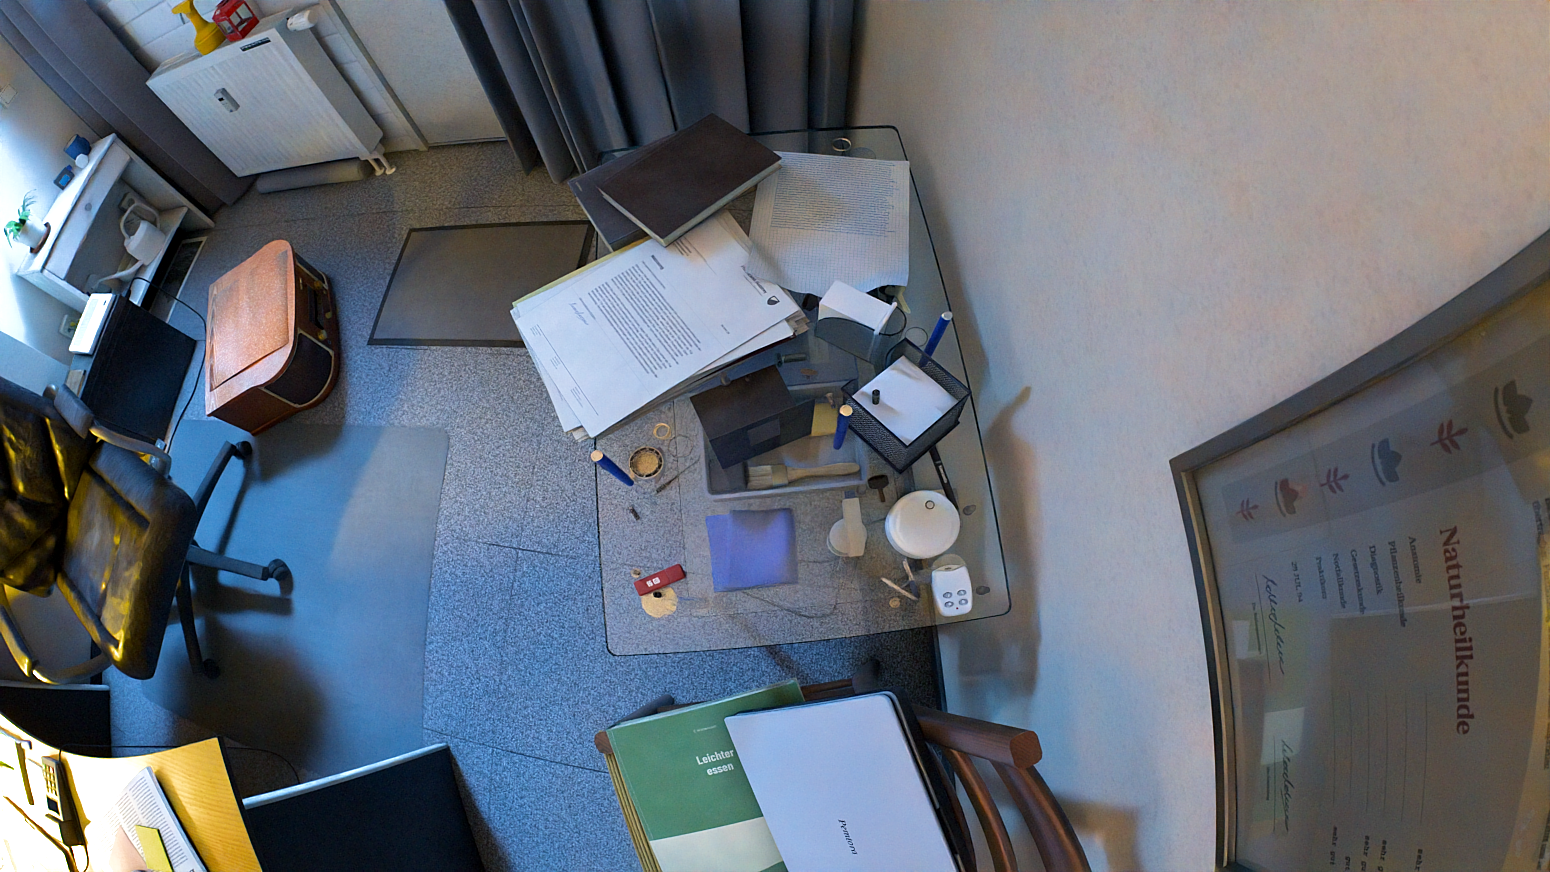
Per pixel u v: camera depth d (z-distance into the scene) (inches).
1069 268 21.06
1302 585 10.45
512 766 46.20
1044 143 20.80
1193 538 14.28
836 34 43.24
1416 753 6.29
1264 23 8.68
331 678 48.11
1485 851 3.67
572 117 55.34
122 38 36.00
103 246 51.58
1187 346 14.86
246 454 54.18
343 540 52.55
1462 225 5.69
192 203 64.52
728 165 31.65
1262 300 11.56
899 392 27.14
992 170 26.33
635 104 54.96
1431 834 5.16
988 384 31.65
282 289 52.06
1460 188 5.50
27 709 29.71
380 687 48.08
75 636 42.49
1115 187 16.88
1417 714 6.55
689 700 48.37
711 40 46.71
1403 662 7.20
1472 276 5.73
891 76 39.76
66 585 31.52
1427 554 6.94
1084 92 17.07
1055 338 23.19
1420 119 5.85
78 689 39.39
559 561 52.12
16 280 36.70
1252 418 11.63
